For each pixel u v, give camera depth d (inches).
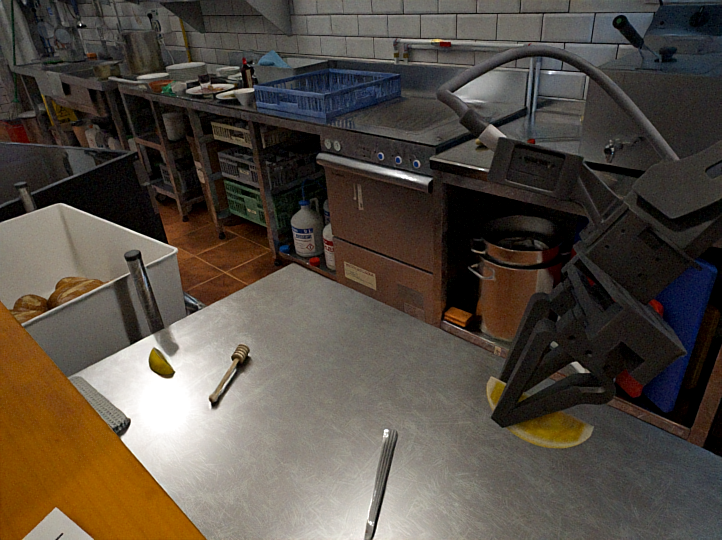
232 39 135.48
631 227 11.18
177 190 135.89
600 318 9.94
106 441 13.16
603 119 58.16
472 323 79.65
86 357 36.30
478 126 11.76
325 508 22.19
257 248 123.77
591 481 22.47
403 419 26.29
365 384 28.71
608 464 23.15
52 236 50.25
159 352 31.99
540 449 24.11
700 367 61.76
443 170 67.77
